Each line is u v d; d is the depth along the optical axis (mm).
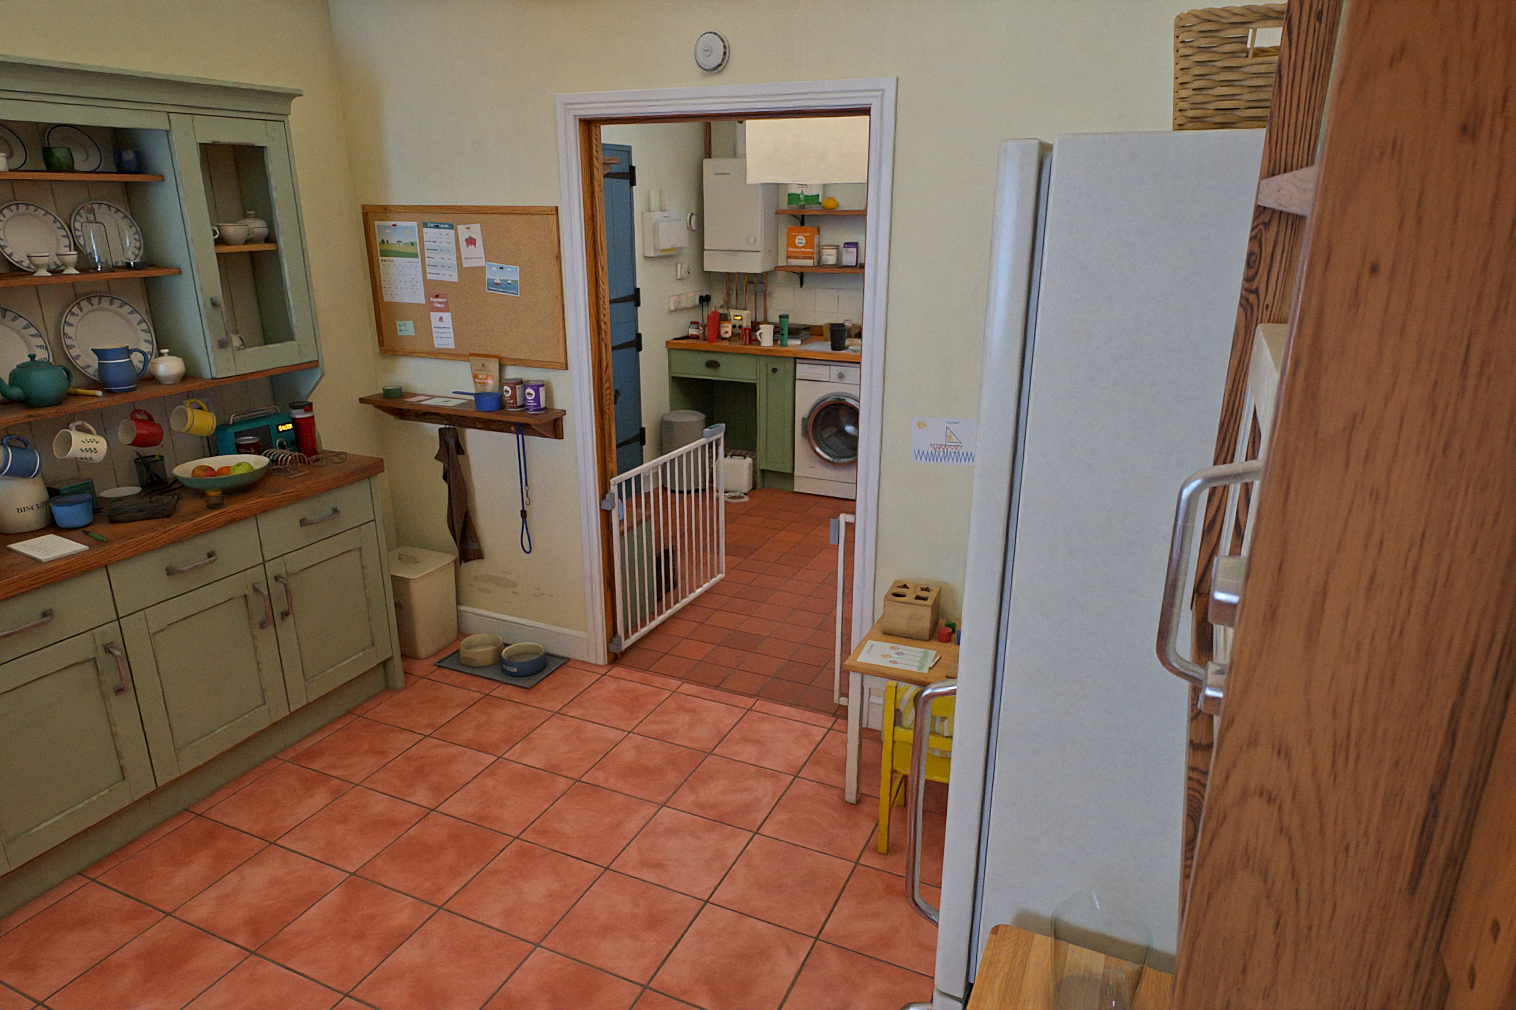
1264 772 438
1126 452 1016
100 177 2624
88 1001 2209
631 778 3047
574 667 3764
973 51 2589
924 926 2433
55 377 2550
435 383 3743
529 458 3652
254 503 2883
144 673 2663
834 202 5748
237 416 3305
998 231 1007
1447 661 393
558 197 3267
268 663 3035
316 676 3226
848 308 6049
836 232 5948
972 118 2639
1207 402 969
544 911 2483
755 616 4217
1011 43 2545
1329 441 388
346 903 2512
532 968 2301
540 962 2319
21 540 2553
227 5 3096
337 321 3656
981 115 2627
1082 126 2530
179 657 2763
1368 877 432
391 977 2275
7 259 2609
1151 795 1115
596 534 3603
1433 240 355
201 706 2849
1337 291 373
